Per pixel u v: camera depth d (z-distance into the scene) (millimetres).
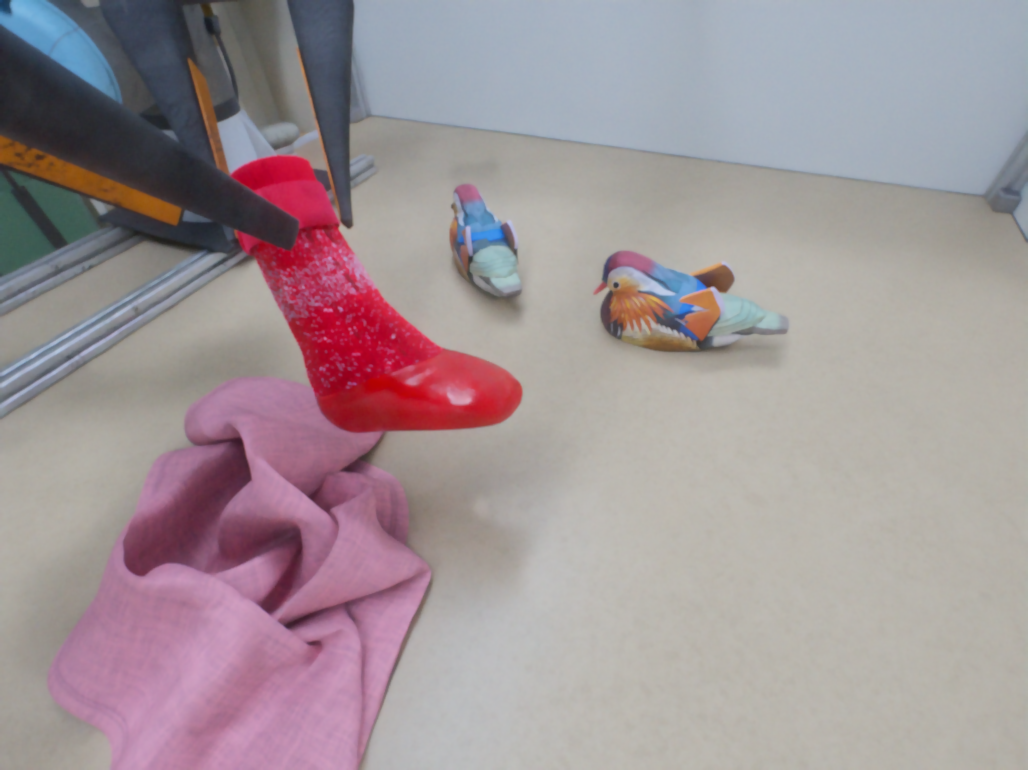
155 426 336
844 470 299
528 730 211
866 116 541
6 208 1025
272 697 215
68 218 1129
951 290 426
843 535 270
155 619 202
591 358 374
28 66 91
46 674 230
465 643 236
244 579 227
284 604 243
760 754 203
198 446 300
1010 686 219
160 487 286
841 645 231
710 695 218
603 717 213
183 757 192
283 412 308
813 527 274
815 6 499
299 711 205
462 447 318
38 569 266
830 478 295
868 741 206
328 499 272
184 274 435
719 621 240
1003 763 200
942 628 236
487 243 416
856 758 202
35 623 247
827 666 225
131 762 187
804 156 590
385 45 704
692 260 467
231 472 274
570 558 264
